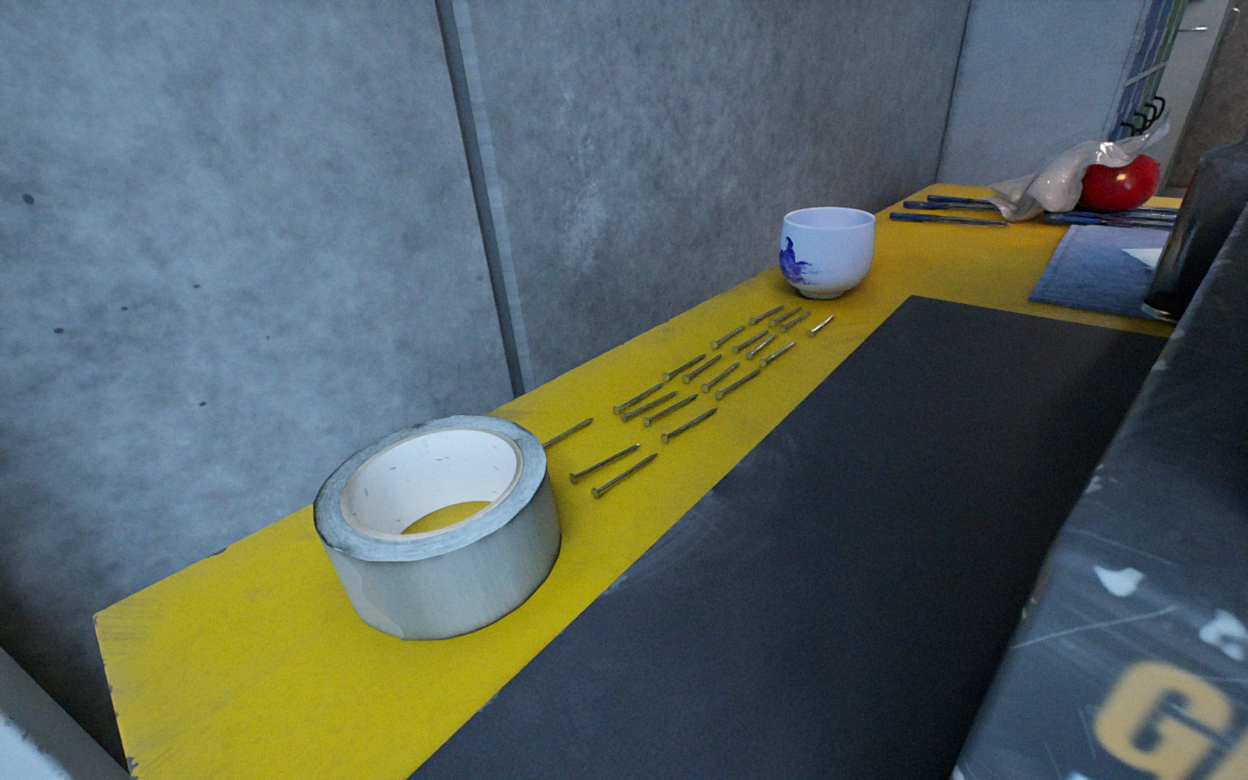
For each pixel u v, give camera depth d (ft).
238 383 1.946
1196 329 0.339
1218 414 0.264
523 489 0.802
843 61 4.248
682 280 3.609
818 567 0.820
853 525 0.887
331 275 2.061
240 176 1.776
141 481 1.828
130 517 1.837
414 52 2.037
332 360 2.156
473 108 2.298
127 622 0.840
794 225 1.630
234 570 0.917
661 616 0.767
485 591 0.761
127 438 1.768
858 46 4.345
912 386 1.235
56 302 1.563
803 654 0.702
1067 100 5.503
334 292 2.087
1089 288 1.641
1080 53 5.310
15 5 1.354
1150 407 0.273
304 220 1.943
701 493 1.005
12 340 1.524
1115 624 0.196
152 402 1.786
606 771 0.600
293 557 0.934
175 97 1.614
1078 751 0.225
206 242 1.764
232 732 0.683
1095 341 1.352
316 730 0.677
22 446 1.601
